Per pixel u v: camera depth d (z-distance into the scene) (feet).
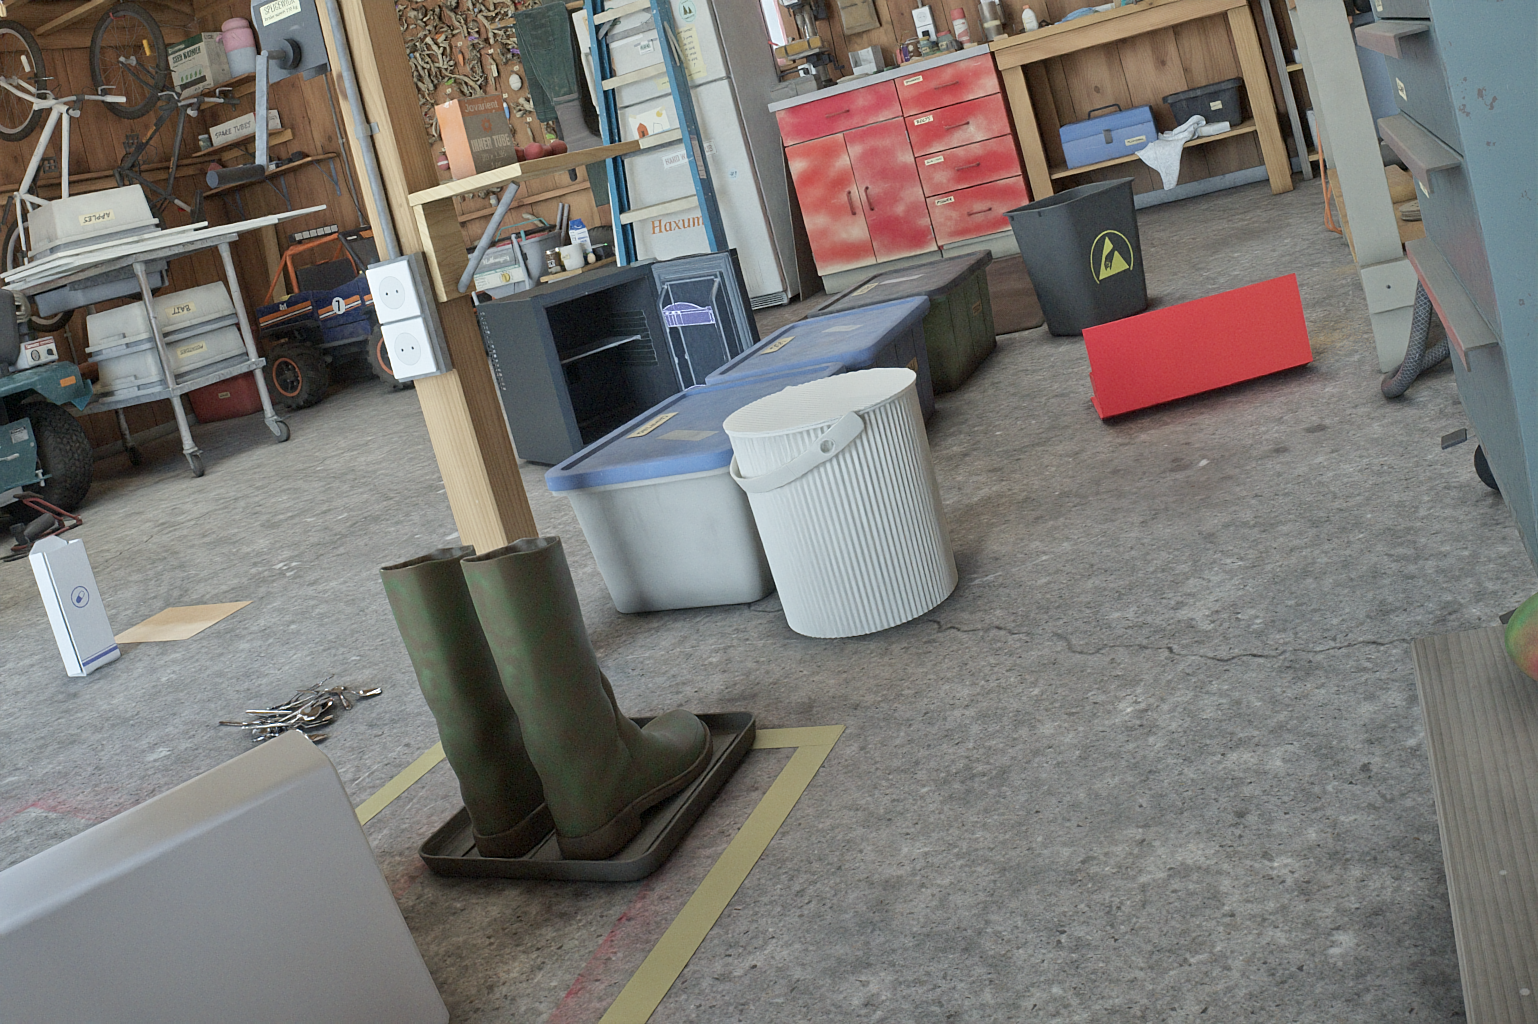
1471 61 3.390
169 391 16.403
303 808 3.347
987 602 5.861
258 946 3.101
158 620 9.097
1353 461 6.277
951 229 18.330
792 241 19.779
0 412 14.872
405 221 6.088
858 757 4.645
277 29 6.269
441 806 4.993
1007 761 4.321
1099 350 8.191
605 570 6.967
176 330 17.067
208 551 11.346
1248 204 16.597
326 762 3.460
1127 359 8.186
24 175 21.519
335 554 10.099
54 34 22.718
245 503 13.532
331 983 3.190
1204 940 3.044
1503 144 3.381
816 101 18.843
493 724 4.424
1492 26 3.360
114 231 17.443
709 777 4.561
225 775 3.350
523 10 20.983
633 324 12.161
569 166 6.540
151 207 21.641
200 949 2.996
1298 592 4.991
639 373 12.341
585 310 12.427
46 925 2.767
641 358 12.190
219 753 6.077
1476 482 5.497
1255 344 8.119
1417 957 2.716
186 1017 2.899
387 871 4.492
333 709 6.432
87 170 22.887
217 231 17.736
